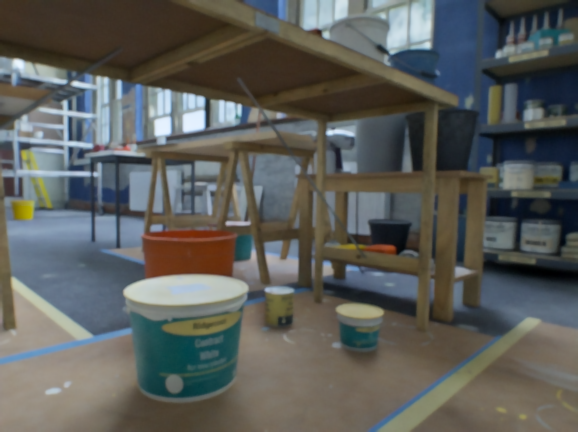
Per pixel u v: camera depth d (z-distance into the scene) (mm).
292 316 1431
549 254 2240
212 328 886
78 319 1436
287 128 4140
